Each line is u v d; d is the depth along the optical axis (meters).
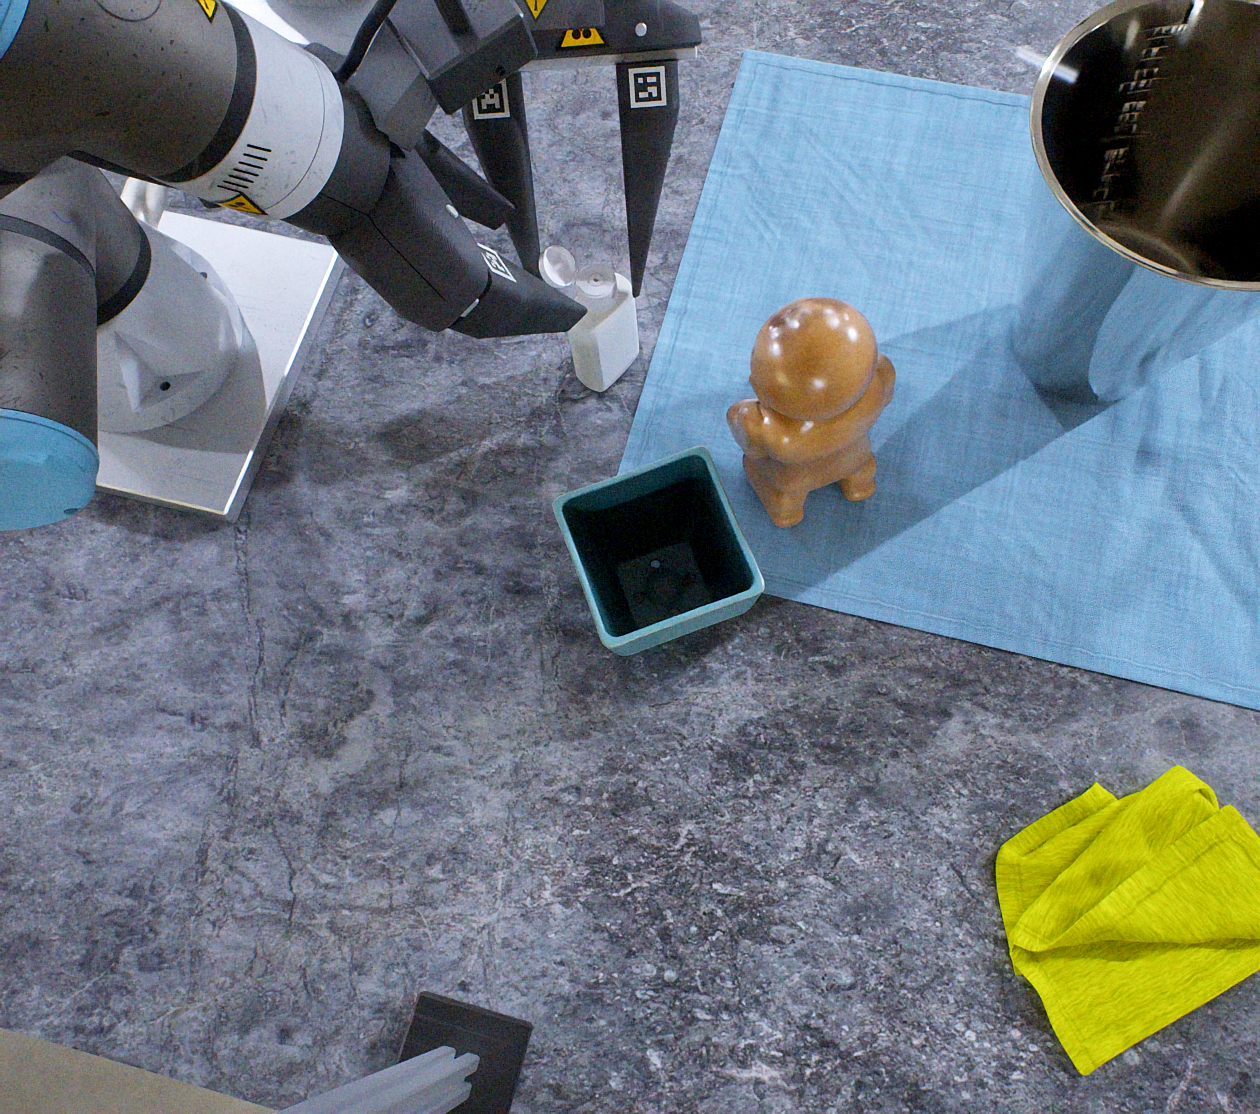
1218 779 0.587
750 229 0.723
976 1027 0.550
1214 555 0.629
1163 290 0.500
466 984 0.568
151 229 0.639
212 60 0.339
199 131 0.346
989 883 0.574
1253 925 0.545
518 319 0.480
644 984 0.564
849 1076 0.545
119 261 0.589
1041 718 0.602
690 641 0.626
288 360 0.685
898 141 0.742
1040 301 0.589
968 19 0.777
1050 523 0.641
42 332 0.492
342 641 0.636
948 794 0.590
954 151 0.737
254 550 0.659
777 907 0.574
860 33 0.778
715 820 0.590
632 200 0.582
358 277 0.725
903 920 0.569
